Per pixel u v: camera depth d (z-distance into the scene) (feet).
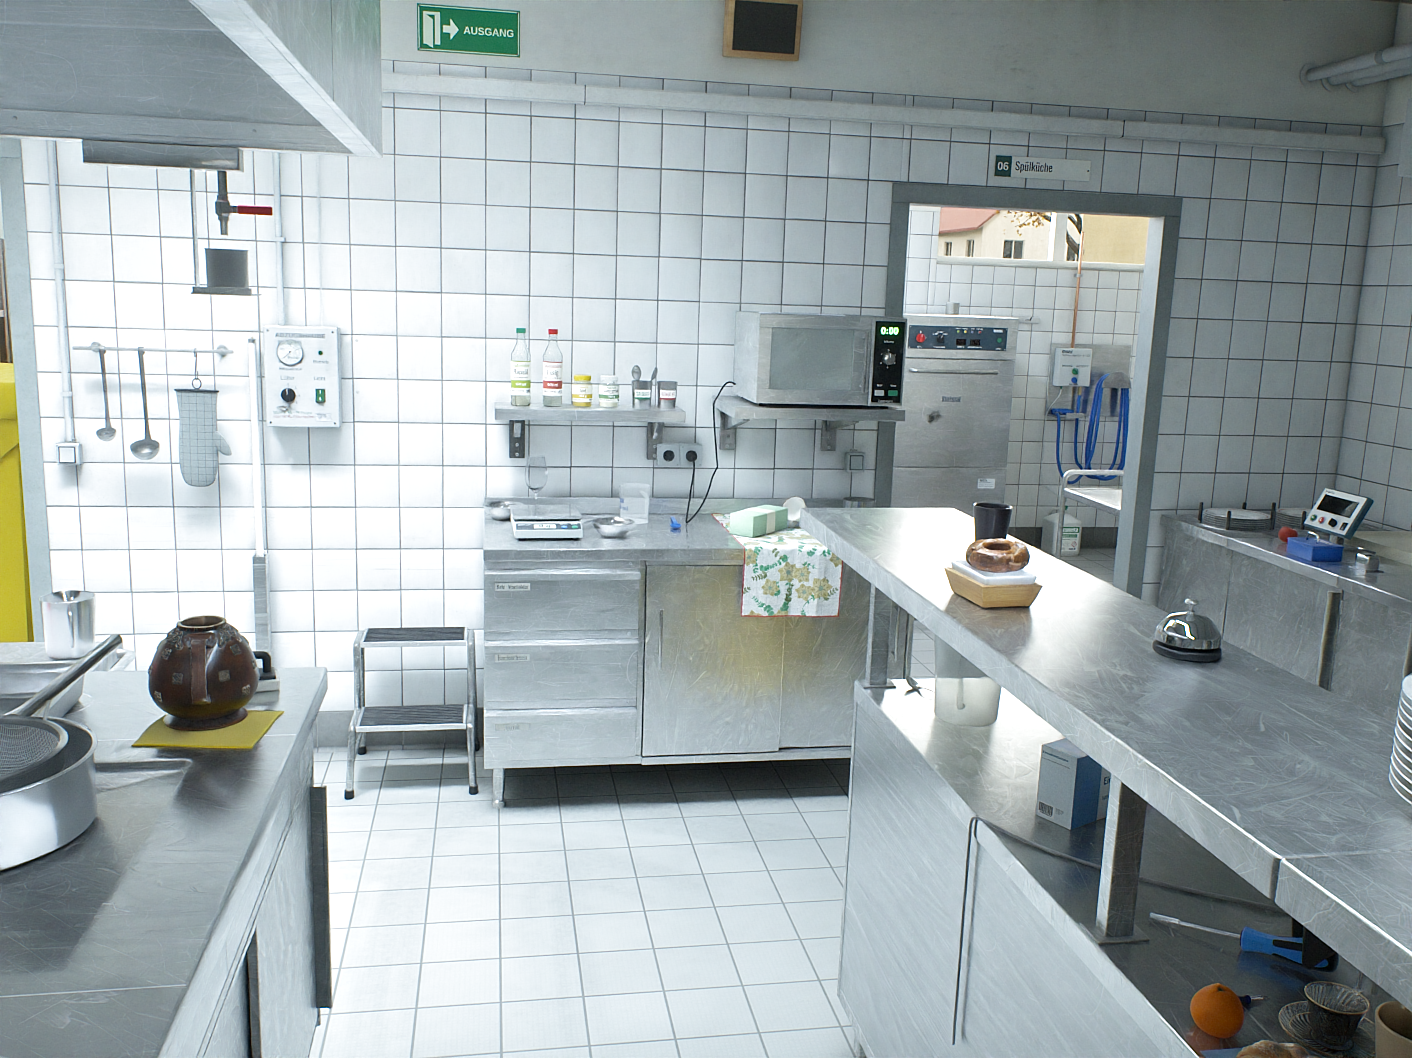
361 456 14.117
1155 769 3.846
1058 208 15.001
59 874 5.289
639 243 14.211
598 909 11.198
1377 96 15.485
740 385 14.077
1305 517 15.168
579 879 11.752
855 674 13.677
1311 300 15.871
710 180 14.215
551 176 13.890
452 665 14.785
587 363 14.371
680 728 13.325
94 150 7.997
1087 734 4.283
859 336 13.304
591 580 12.815
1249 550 14.129
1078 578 6.459
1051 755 6.353
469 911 11.080
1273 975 4.988
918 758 7.320
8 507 14.935
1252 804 3.584
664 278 14.339
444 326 14.002
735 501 14.893
